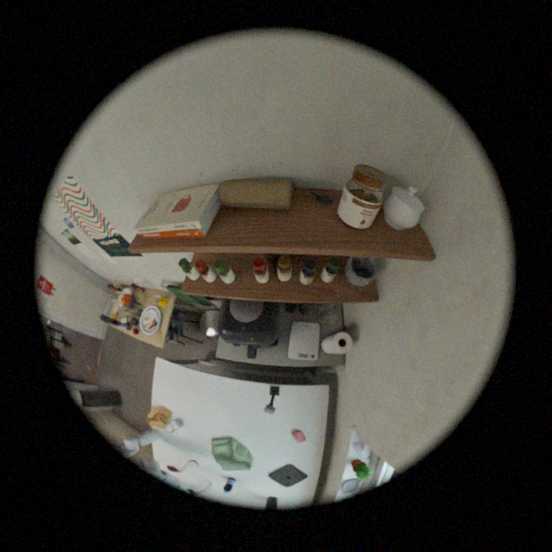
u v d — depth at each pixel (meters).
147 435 0.426
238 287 0.528
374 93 0.130
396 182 0.282
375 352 0.489
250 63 0.112
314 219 0.284
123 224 0.461
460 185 0.149
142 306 1.132
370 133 0.203
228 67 0.115
